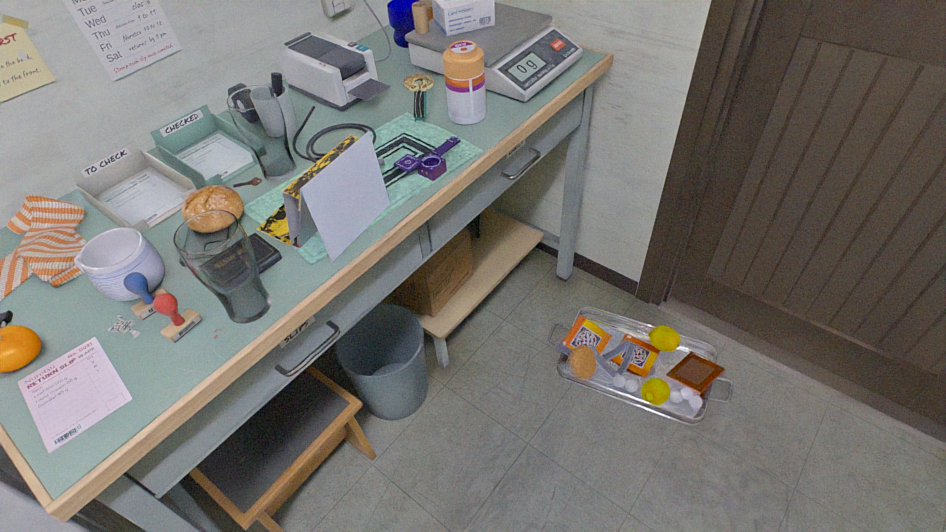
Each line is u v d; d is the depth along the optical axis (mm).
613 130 1467
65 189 1044
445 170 1009
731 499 1354
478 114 1115
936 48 980
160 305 739
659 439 1470
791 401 1525
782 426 1476
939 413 1429
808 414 1496
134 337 785
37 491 642
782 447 1437
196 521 1231
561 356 1656
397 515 1371
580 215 1750
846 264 1354
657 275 1684
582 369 1537
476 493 1398
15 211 994
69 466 661
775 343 1635
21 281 877
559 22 1370
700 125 1286
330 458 1483
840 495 1347
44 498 636
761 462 1413
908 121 1087
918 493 1341
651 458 1436
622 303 1794
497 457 1460
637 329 1709
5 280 880
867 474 1378
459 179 1005
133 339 789
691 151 1342
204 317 810
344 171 832
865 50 1060
